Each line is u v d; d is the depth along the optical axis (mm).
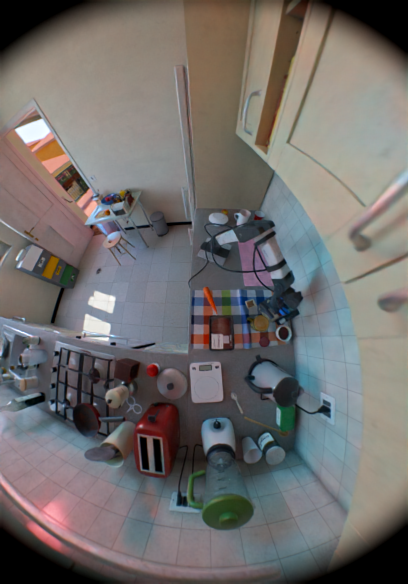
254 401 483
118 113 581
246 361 559
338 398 261
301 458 292
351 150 68
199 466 336
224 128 431
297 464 269
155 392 510
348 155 74
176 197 1609
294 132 137
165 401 494
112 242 1475
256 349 578
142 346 902
